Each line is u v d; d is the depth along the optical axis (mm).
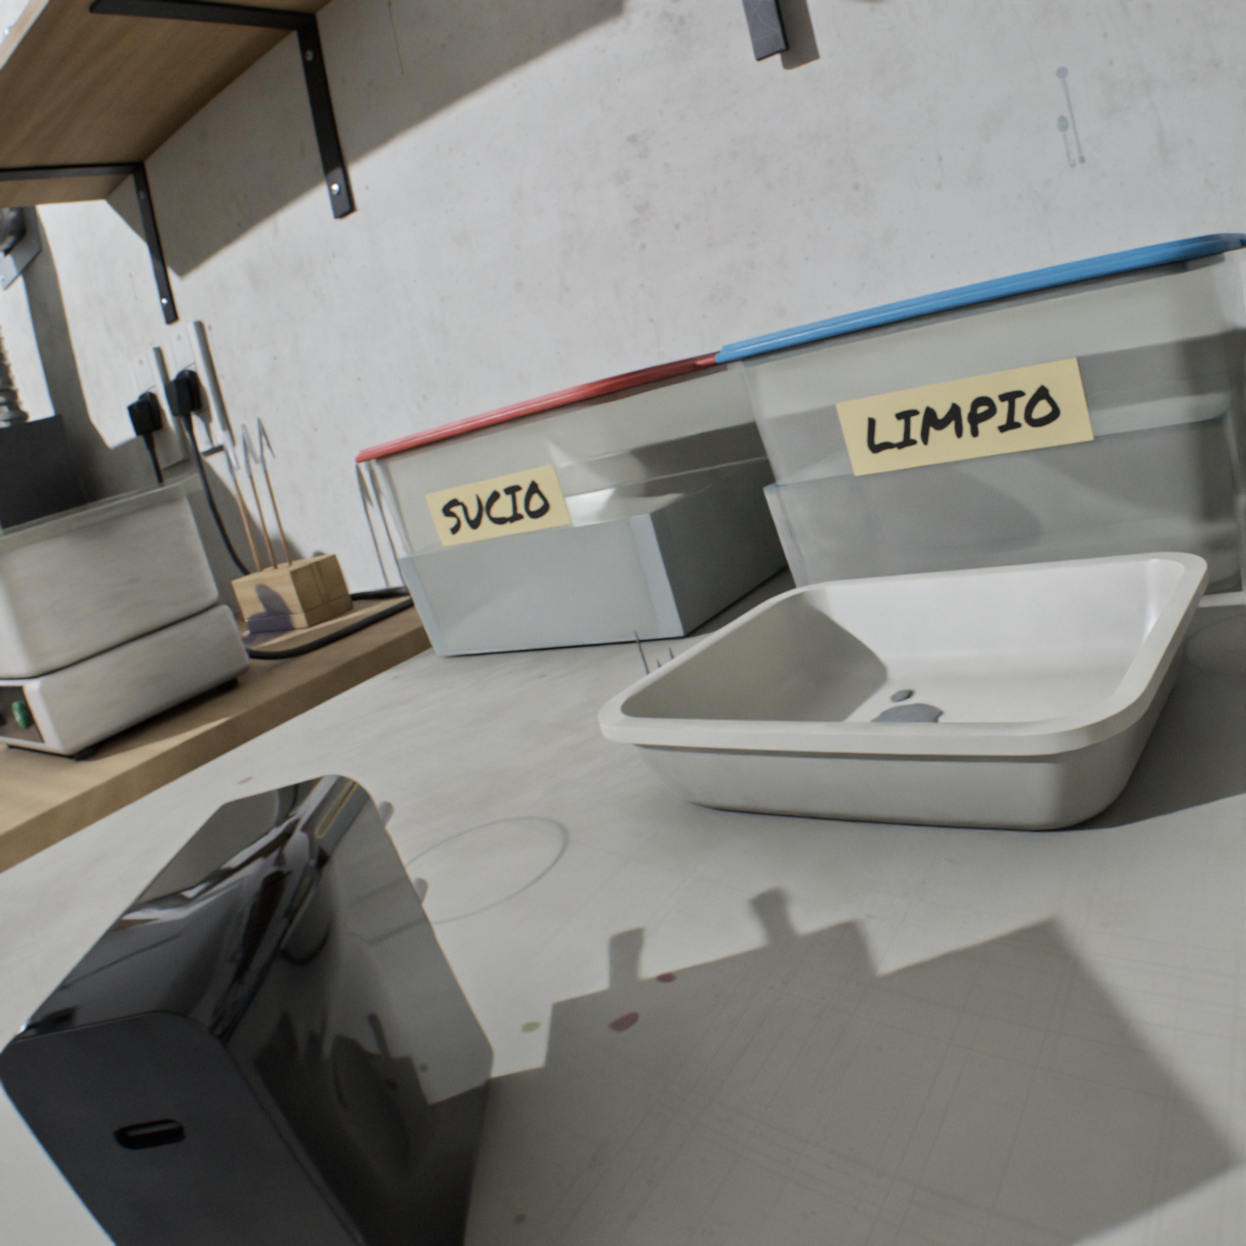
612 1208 111
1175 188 426
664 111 511
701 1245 103
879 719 253
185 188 705
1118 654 254
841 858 195
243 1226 75
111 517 422
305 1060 85
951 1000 144
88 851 272
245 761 344
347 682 488
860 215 487
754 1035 144
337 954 102
